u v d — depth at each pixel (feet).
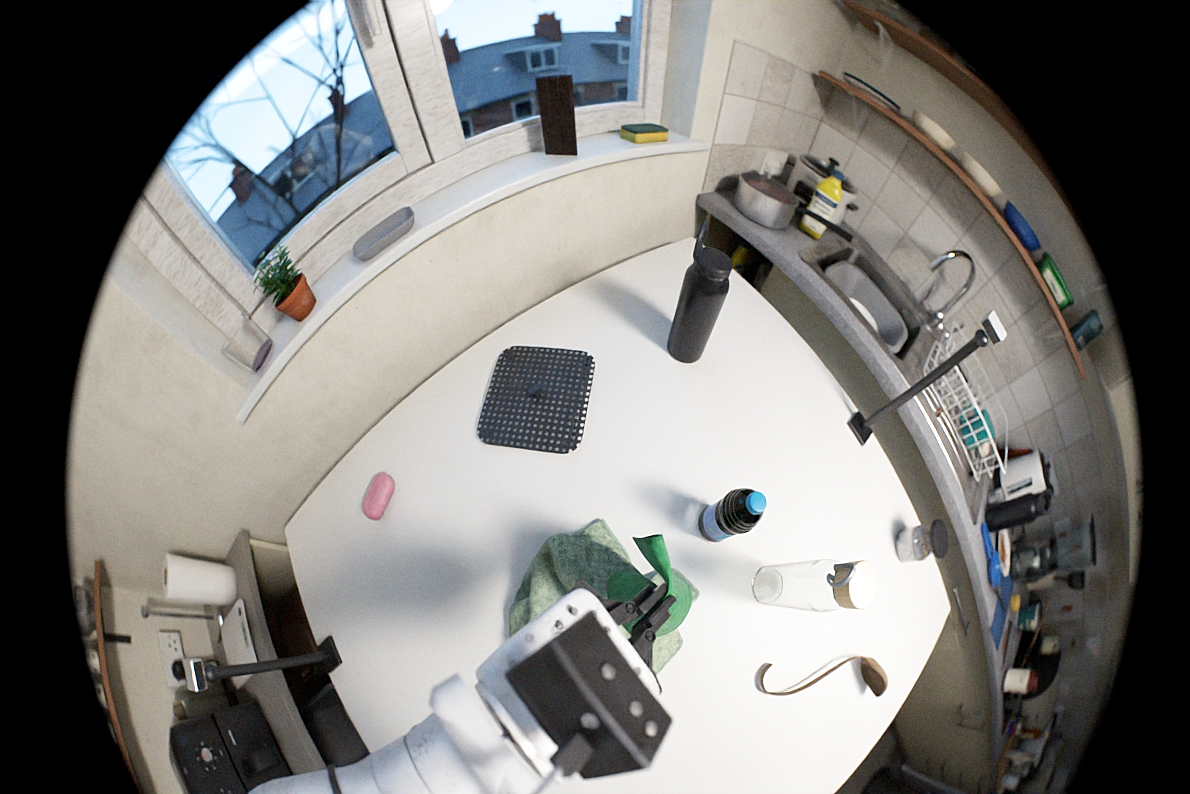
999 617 1.101
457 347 2.109
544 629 0.615
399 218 1.131
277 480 1.523
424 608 1.513
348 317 1.252
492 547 1.597
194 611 0.963
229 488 1.113
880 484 1.692
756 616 1.515
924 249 1.438
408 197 1.138
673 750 1.348
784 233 1.920
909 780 2.639
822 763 1.262
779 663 1.449
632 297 1.989
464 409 1.782
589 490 1.670
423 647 1.461
